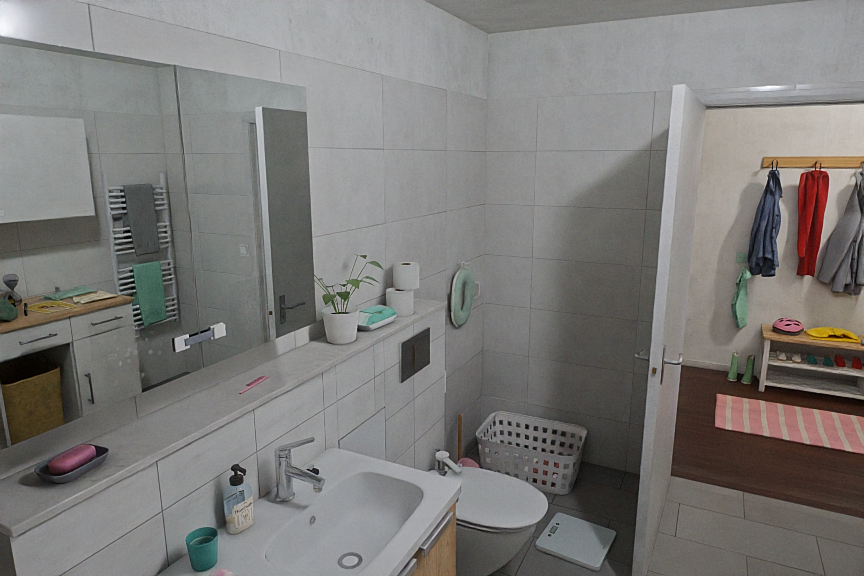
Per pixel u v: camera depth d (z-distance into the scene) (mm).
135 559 1248
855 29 2491
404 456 2362
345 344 1985
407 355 2271
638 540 2311
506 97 3228
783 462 3430
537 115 3172
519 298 3424
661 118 2897
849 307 4414
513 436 3529
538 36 3088
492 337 3553
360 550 1571
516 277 3407
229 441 1467
